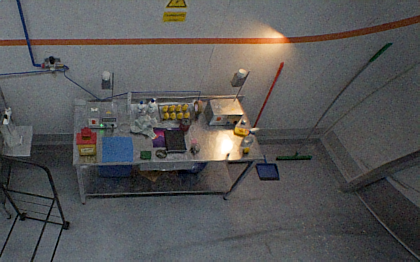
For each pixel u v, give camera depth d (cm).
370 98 306.3
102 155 251.3
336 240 302.7
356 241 303.2
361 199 328.3
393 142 289.5
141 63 257.3
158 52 248.7
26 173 340.2
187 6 216.2
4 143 262.9
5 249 290.1
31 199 321.4
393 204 303.9
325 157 355.6
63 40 235.1
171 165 257.5
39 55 246.0
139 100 283.6
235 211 318.4
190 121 264.8
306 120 334.0
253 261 288.3
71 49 242.5
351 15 234.1
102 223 307.1
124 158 250.0
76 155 251.3
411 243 298.3
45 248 291.4
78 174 265.0
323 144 358.5
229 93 292.9
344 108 320.6
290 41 245.5
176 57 253.9
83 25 225.3
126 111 282.1
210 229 306.2
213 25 230.0
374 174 302.5
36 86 273.8
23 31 227.1
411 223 295.7
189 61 258.0
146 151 251.4
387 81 293.9
